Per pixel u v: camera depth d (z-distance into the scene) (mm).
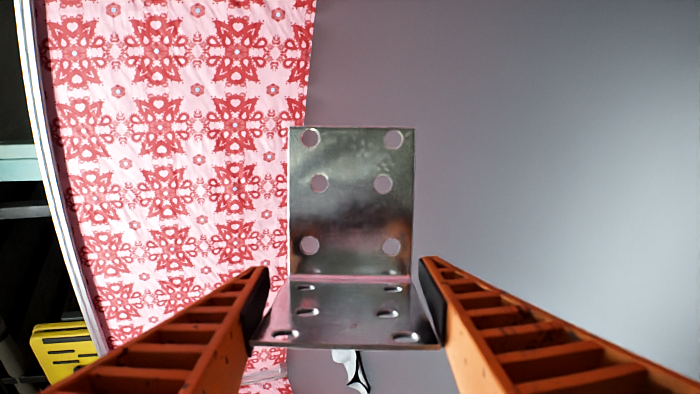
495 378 52
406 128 124
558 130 305
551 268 321
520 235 353
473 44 390
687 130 207
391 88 554
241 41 807
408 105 516
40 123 696
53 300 2007
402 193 126
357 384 713
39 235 1903
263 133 932
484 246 400
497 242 382
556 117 305
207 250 1035
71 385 52
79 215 851
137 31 717
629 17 233
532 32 318
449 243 456
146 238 949
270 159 973
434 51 453
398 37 524
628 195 251
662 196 227
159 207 923
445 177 455
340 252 128
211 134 885
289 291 114
